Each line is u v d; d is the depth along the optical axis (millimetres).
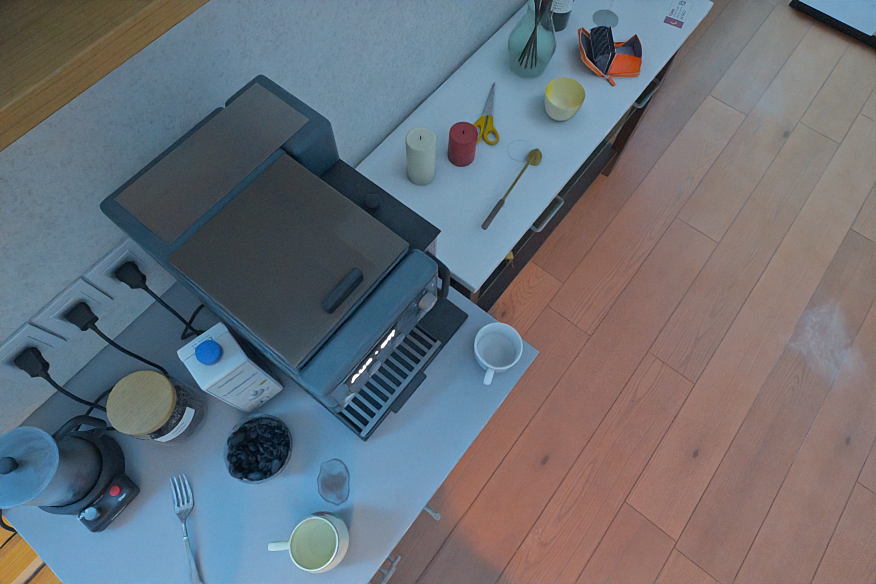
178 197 641
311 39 872
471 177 1204
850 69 2403
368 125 1184
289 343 646
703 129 2252
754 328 1910
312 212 721
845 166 2195
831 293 1971
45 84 384
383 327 589
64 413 867
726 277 1986
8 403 814
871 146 2238
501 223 1160
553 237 2035
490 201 1181
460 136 1149
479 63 1336
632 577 1594
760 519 1665
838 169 2188
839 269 2010
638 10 1422
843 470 1728
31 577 1179
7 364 754
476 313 950
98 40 397
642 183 2139
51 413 866
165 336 920
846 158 2211
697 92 2330
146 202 637
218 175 654
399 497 829
